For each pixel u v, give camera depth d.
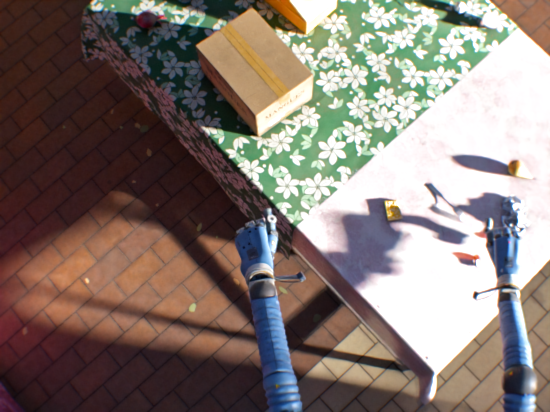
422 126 2.722
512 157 2.683
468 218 2.617
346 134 2.713
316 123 2.727
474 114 2.734
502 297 2.348
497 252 2.428
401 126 2.721
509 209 2.615
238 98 2.546
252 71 2.551
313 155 2.691
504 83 2.771
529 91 2.761
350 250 2.589
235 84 2.537
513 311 2.241
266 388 1.803
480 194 2.643
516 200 2.611
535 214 2.618
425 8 2.869
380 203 2.637
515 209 2.590
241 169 2.679
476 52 2.809
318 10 2.761
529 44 2.822
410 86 2.768
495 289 2.424
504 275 2.388
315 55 2.810
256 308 1.947
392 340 2.651
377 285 2.551
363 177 2.666
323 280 3.191
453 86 2.769
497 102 2.748
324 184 2.658
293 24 2.851
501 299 2.345
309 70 2.550
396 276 2.560
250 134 2.718
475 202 2.634
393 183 2.658
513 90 2.763
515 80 2.775
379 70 2.789
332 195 2.648
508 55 2.807
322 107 2.746
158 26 2.857
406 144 2.701
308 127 2.723
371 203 2.638
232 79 2.543
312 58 2.806
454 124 2.723
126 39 2.843
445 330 2.502
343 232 2.608
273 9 2.872
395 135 2.710
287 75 2.545
